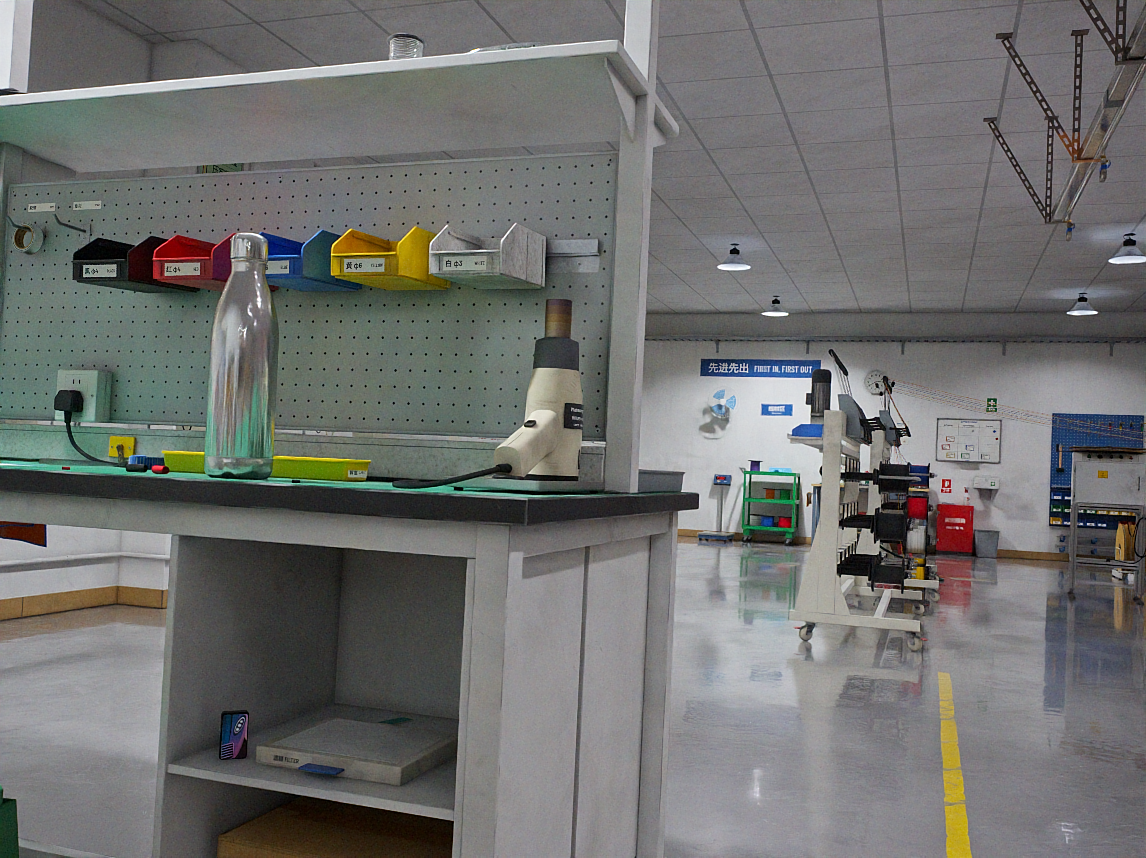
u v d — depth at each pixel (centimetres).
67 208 180.2
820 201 821.7
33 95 162.7
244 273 126.7
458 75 142.4
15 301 182.9
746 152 706.8
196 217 171.4
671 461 1419.6
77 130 175.2
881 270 1075.7
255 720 139.4
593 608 151.5
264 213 167.2
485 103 152.9
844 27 505.5
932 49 526.1
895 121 632.8
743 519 1330.4
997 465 1287.4
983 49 523.2
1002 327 1293.4
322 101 155.3
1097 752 335.1
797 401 1369.3
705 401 1408.6
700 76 576.1
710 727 344.1
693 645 508.4
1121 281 1074.0
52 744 288.8
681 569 914.0
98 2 517.1
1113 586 947.9
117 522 127.2
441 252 136.9
